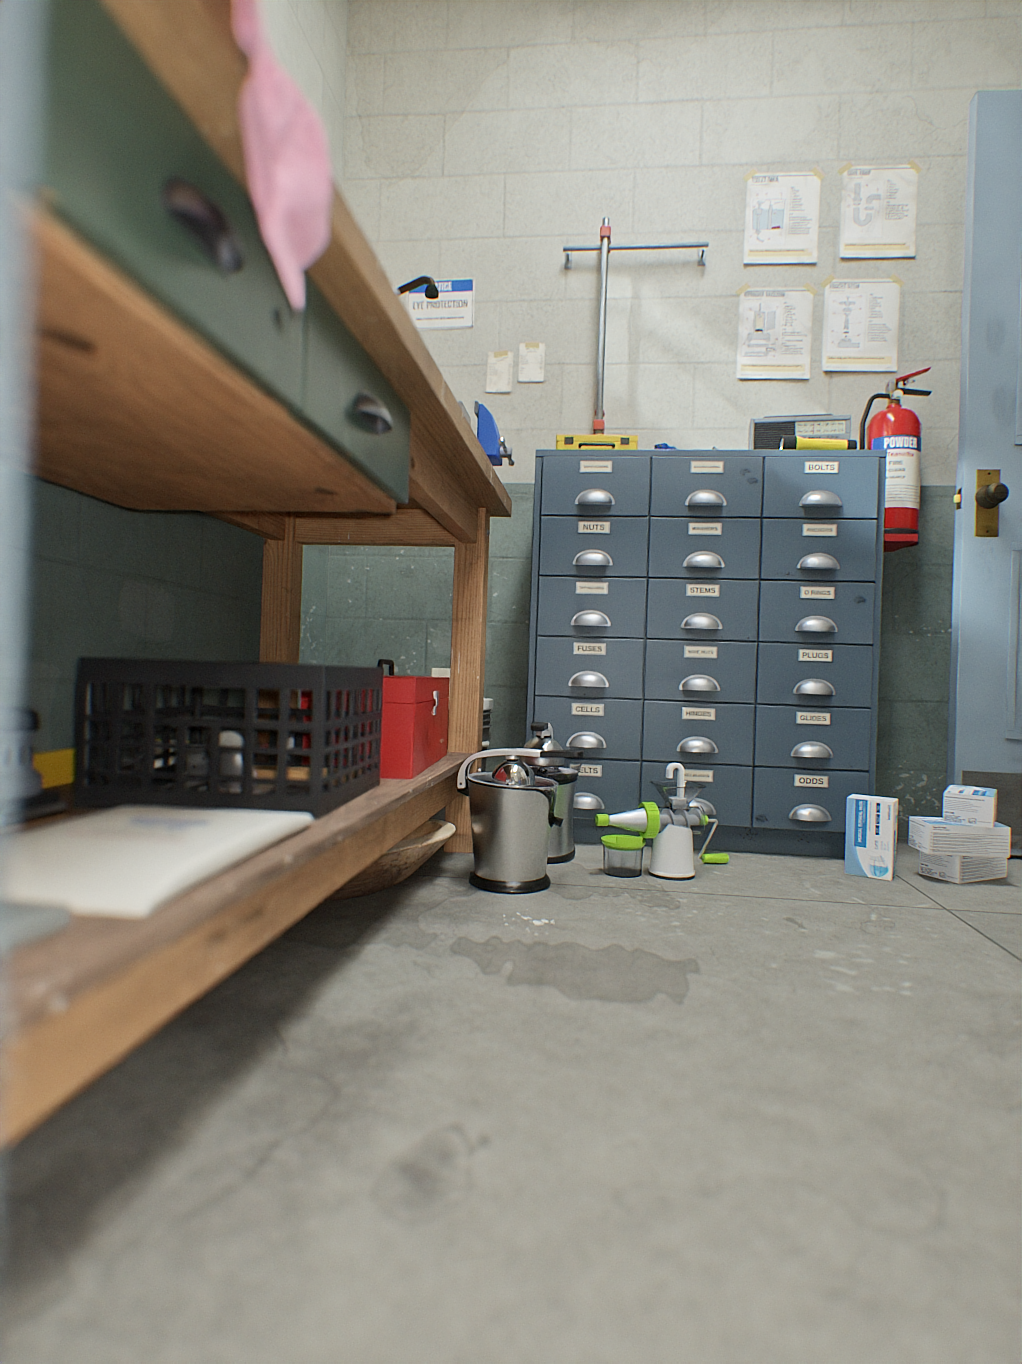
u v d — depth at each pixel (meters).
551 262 2.482
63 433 0.875
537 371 2.483
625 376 2.453
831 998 1.119
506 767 1.654
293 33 2.158
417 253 2.533
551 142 2.485
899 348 2.358
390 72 2.547
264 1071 0.863
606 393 2.459
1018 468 2.094
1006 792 2.090
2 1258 0.581
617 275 2.458
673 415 2.435
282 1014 1.006
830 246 2.384
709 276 2.425
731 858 1.991
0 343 0.218
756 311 2.406
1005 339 2.098
